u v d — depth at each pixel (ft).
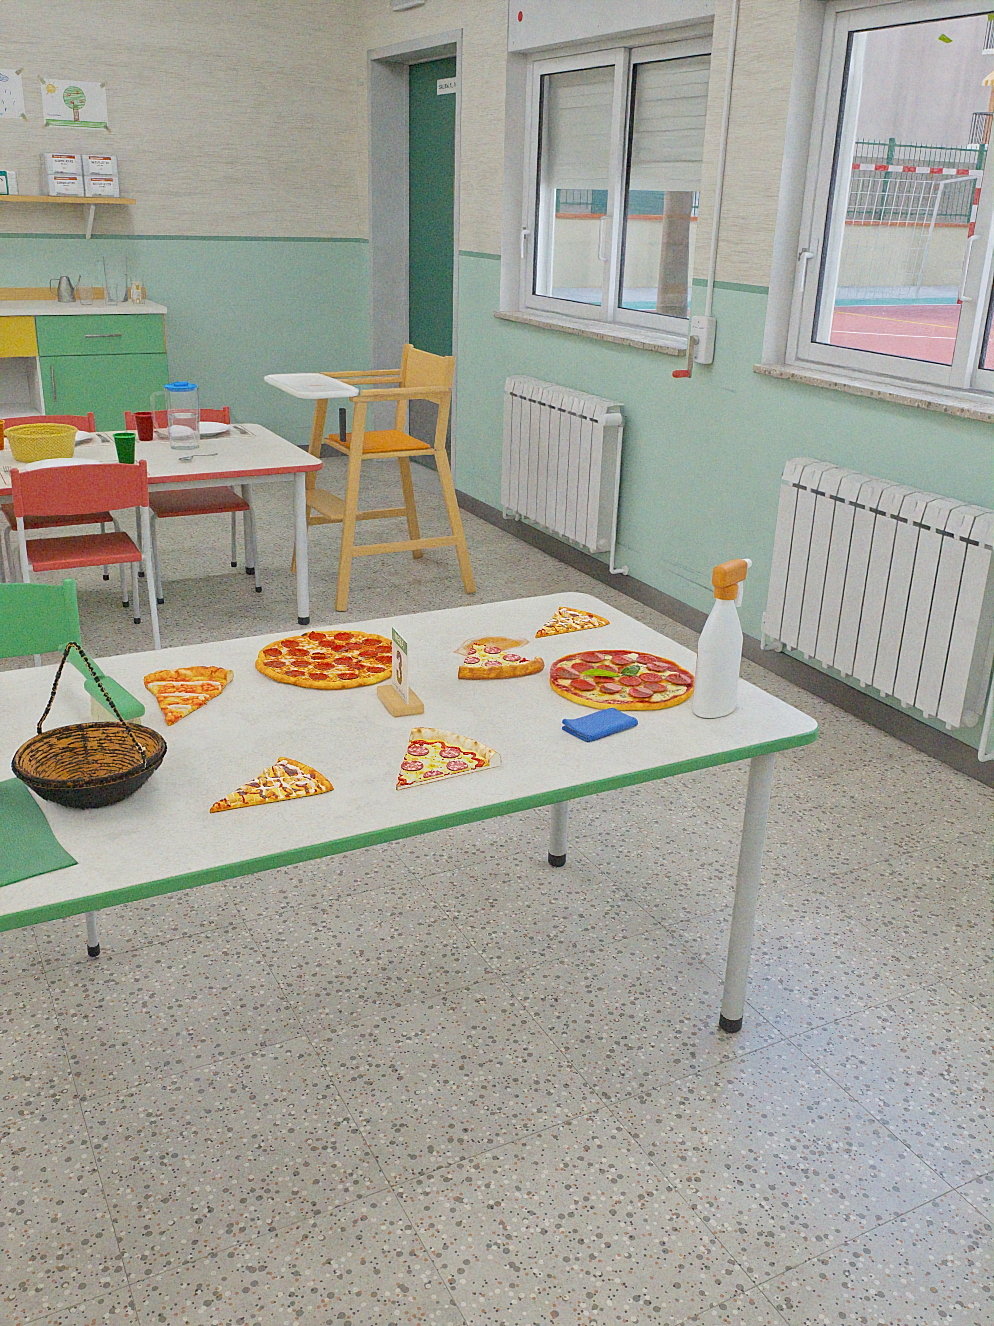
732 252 12.526
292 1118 6.482
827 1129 6.527
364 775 5.762
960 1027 7.378
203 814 5.356
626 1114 6.587
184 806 5.420
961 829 9.743
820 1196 6.084
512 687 6.853
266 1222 5.824
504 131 16.346
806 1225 5.908
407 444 14.439
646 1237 5.809
